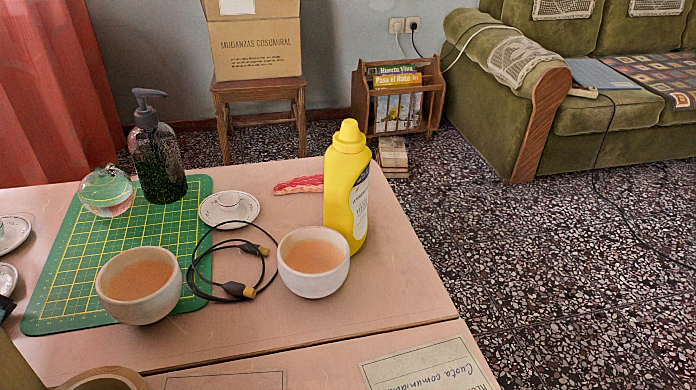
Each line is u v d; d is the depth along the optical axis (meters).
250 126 2.455
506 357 1.327
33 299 0.532
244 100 1.849
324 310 0.534
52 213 0.668
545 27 2.075
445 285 1.553
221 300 0.536
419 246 0.629
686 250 1.726
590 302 1.504
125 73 2.143
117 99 2.209
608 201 1.975
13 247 0.592
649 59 2.225
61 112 1.430
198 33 2.110
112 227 0.641
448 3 2.301
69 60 1.633
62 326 0.502
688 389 1.251
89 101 1.756
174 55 2.145
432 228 1.798
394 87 2.206
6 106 1.090
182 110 2.322
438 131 2.463
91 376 0.405
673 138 2.037
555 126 1.837
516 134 1.812
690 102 1.865
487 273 1.604
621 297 1.525
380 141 2.134
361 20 2.252
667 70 2.106
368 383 0.458
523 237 1.766
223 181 0.747
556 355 1.335
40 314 0.514
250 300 0.543
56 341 0.488
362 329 0.513
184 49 2.139
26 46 1.277
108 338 0.494
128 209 0.675
